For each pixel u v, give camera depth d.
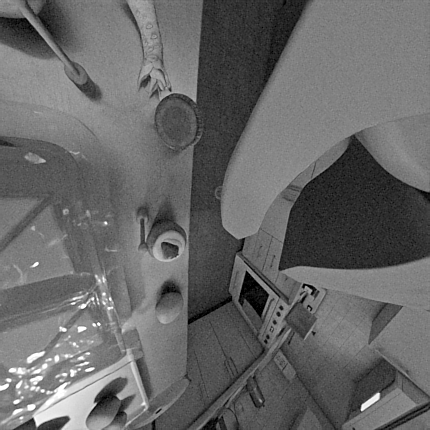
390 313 0.805
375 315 1.008
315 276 0.054
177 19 0.163
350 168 0.062
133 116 0.176
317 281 0.056
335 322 1.270
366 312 1.058
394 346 0.747
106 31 0.134
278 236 1.270
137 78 0.164
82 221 0.143
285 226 1.195
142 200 0.220
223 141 1.219
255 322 1.419
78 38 0.125
